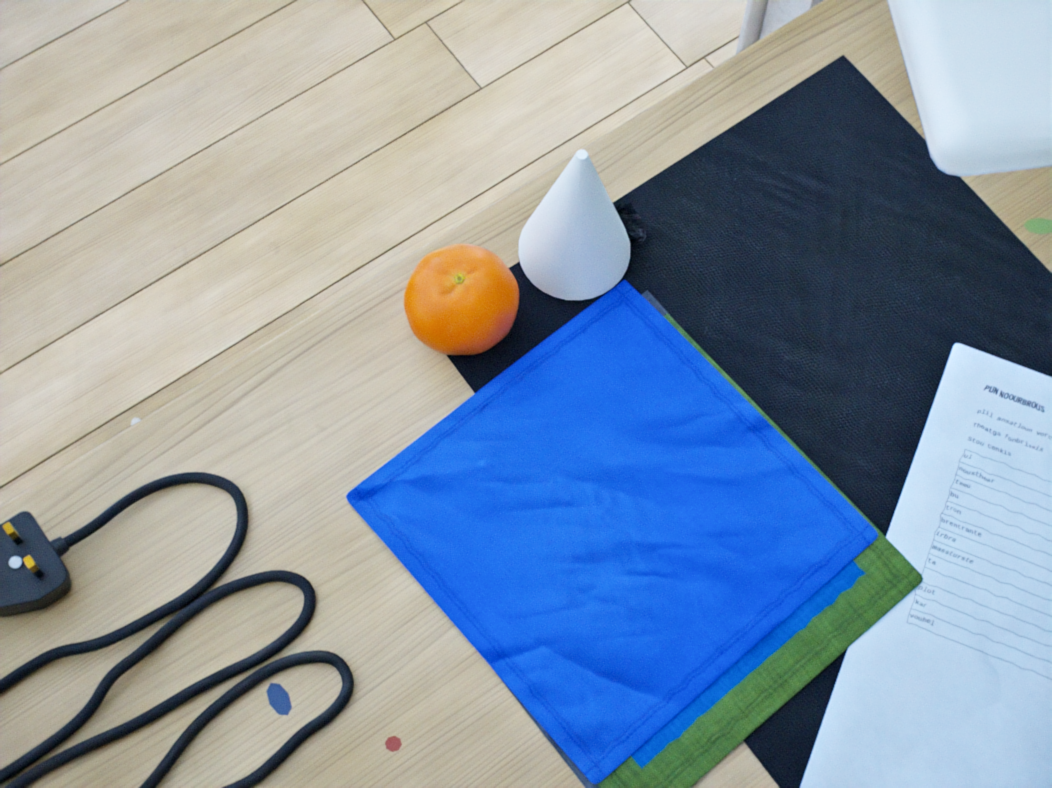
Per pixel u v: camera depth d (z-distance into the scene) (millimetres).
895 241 955
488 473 890
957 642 855
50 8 2071
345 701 836
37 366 1864
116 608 861
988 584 869
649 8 2079
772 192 968
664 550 872
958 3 470
